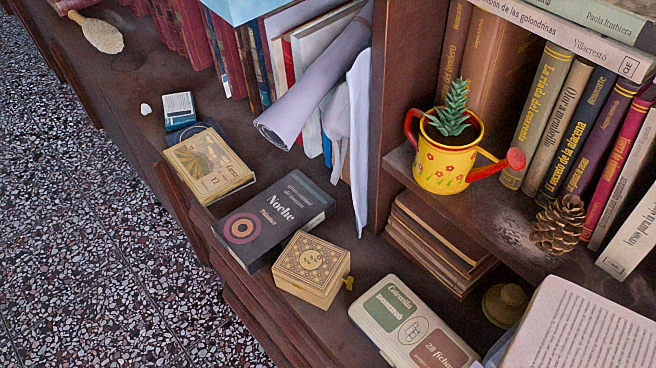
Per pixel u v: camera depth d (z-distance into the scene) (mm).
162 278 1610
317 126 896
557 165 543
